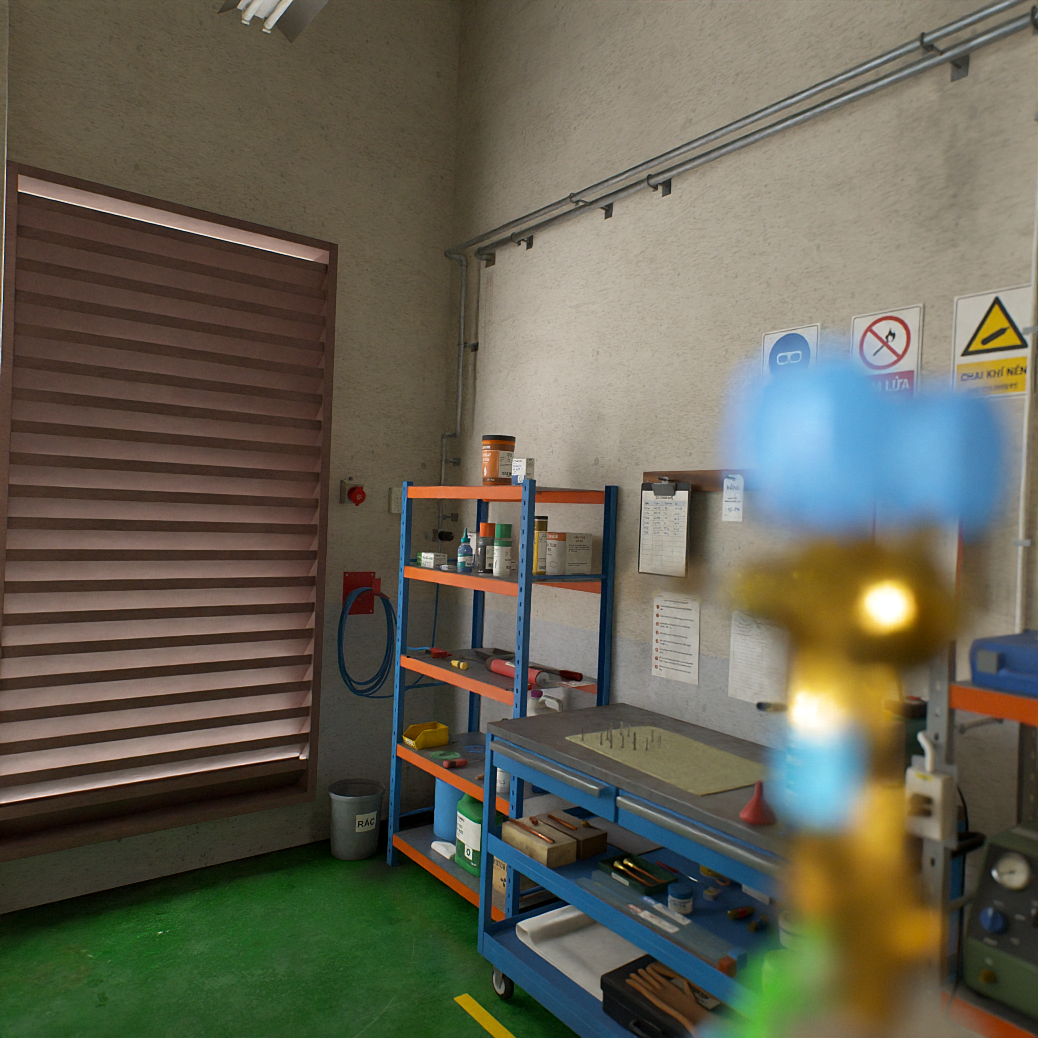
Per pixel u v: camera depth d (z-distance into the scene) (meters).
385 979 2.666
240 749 3.358
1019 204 1.991
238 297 3.356
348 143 3.735
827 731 0.276
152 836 3.308
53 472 2.954
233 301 3.295
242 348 3.354
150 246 3.143
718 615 2.669
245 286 3.332
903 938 0.302
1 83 2.756
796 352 0.293
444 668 3.217
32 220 2.914
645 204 2.998
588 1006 2.277
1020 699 1.538
